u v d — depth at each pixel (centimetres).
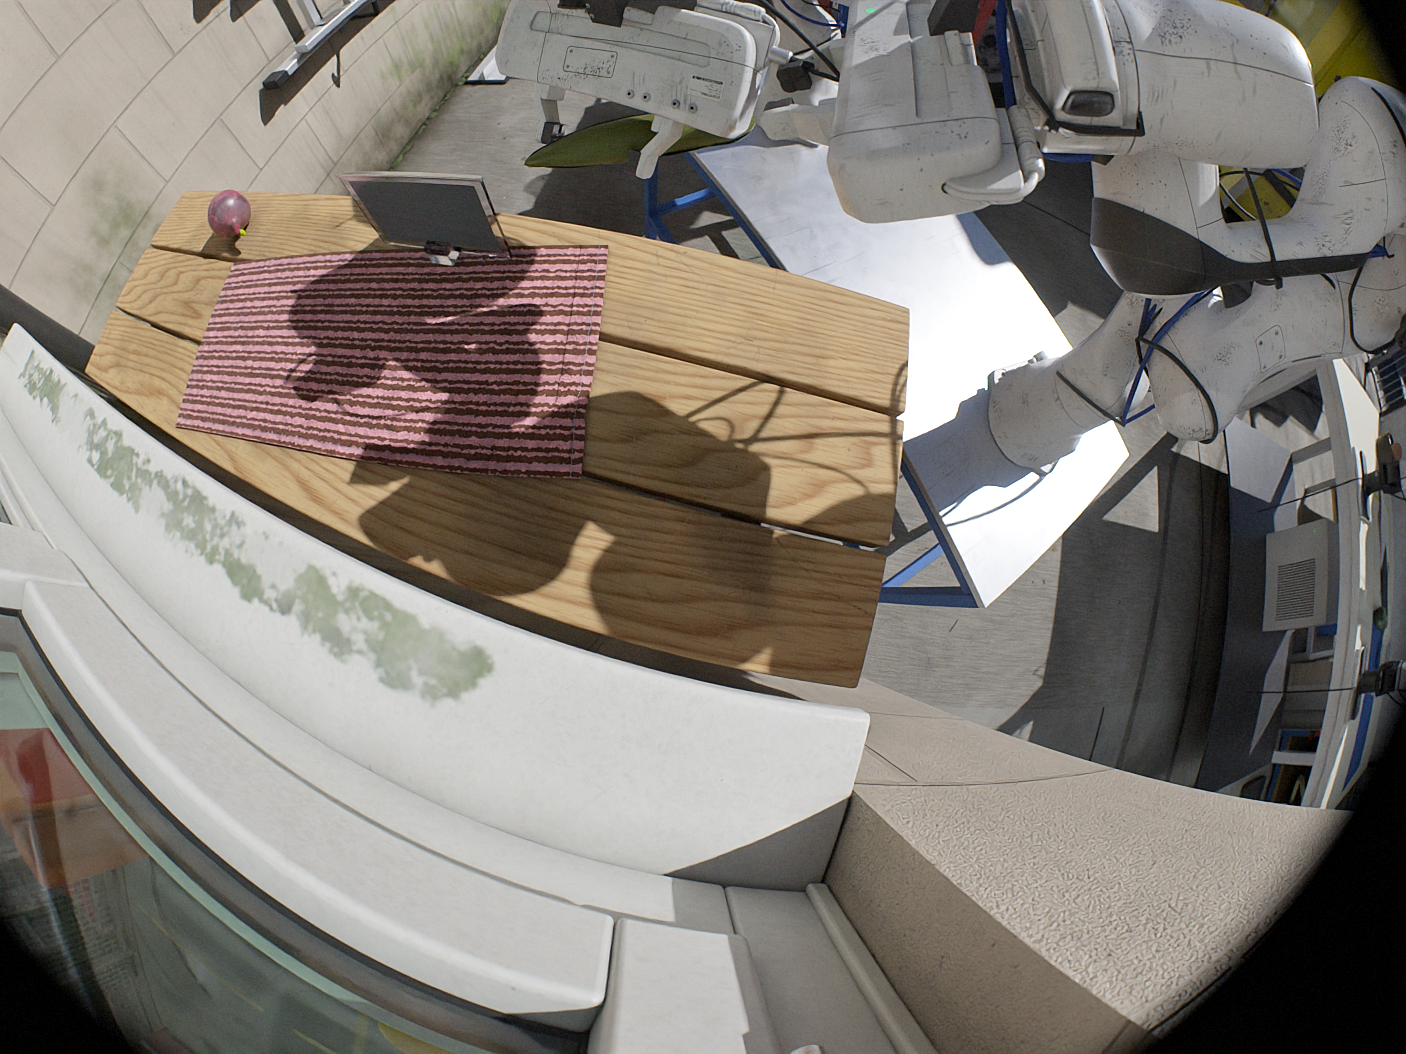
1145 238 17.1
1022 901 7.0
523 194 150.0
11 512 16.2
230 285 52.7
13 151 31.1
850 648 37.4
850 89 18.7
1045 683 92.5
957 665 97.7
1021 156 13.8
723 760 20.2
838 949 10.7
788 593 39.5
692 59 25.6
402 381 46.7
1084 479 57.6
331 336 48.9
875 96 17.6
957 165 14.6
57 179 44.5
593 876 15.7
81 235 55.3
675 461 43.8
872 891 12.8
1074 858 8.5
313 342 48.8
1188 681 81.7
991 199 14.4
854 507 41.8
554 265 50.8
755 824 18.4
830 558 40.3
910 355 65.4
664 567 40.6
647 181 108.5
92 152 50.9
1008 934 5.6
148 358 50.0
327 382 46.9
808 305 49.0
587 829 18.4
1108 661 91.3
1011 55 16.4
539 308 49.0
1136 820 9.5
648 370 46.9
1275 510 76.9
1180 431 27.9
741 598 39.5
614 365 47.1
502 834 17.4
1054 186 154.9
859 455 43.4
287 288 51.7
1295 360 17.0
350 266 52.2
